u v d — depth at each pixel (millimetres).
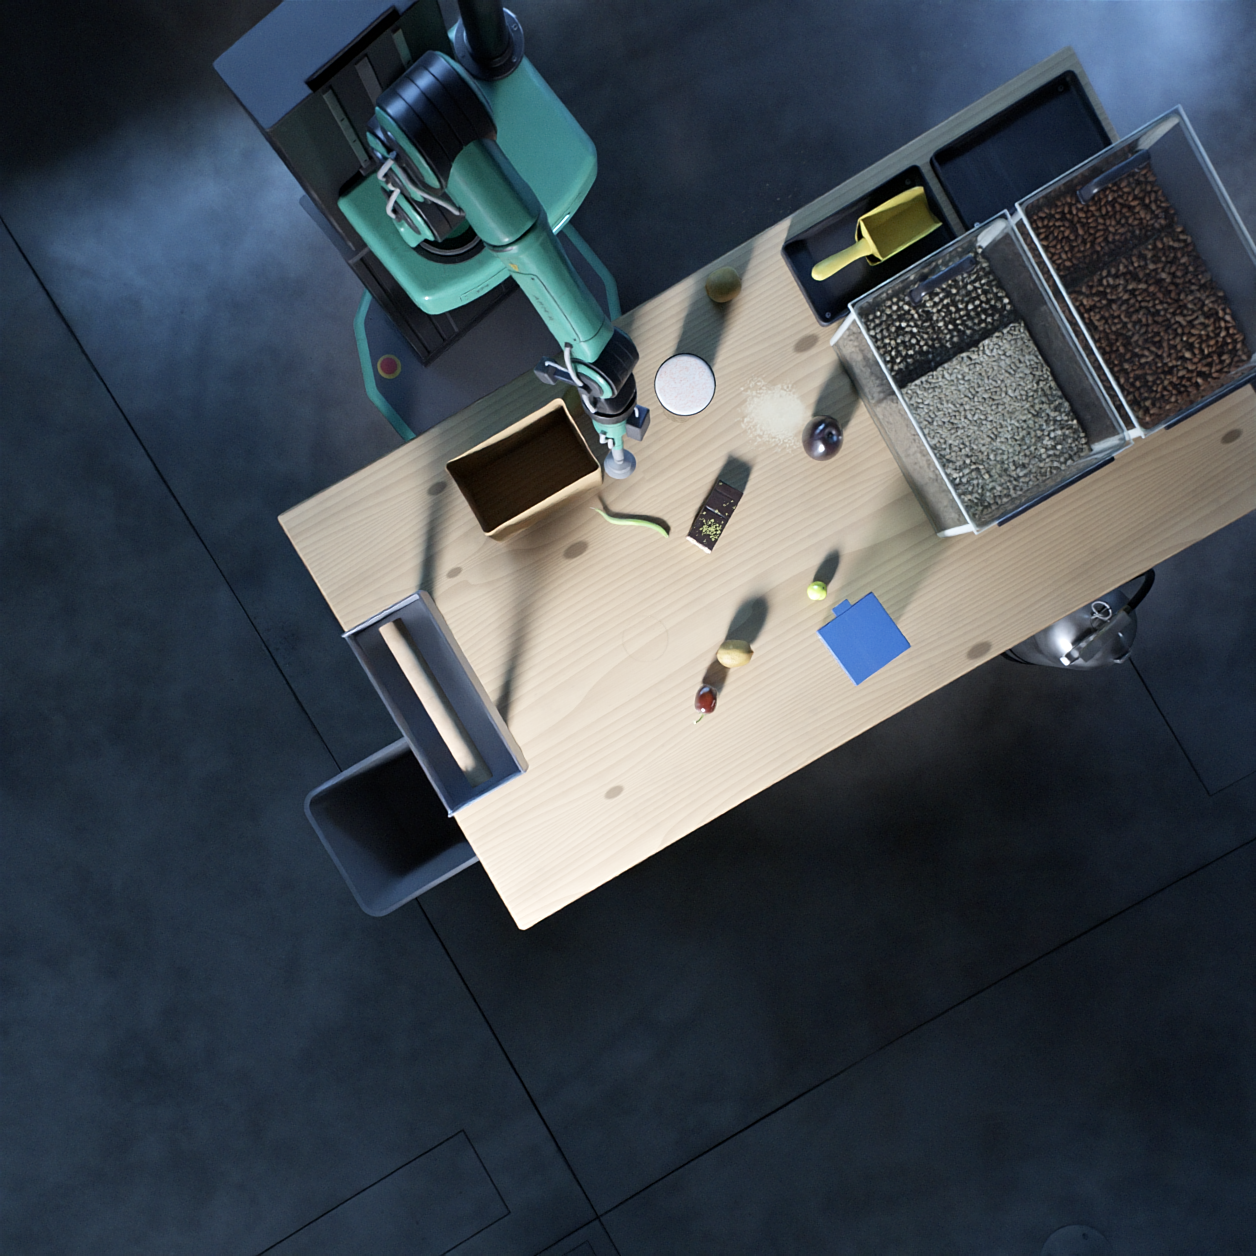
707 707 1803
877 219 1792
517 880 1840
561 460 1818
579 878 1841
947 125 1811
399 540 1819
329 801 2359
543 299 1244
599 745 1835
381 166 1272
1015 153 1810
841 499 1828
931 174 1813
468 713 1670
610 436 1484
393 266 1545
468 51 1518
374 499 1816
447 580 1822
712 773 1839
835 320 1796
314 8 1316
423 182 1255
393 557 1819
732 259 1812
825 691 1838
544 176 1540
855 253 1767
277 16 1316
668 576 1827
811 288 1812
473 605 1824
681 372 1668
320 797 2305
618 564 1825
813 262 1810
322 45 1318
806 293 1794
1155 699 2694
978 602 1837
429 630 1665
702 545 1806
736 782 1840
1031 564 1836
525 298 2392
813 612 1833
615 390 1343
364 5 1317
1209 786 2703
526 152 1538
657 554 1826
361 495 1815
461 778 1673
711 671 1834
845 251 1765
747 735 1838
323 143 1424
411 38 1372
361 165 1534
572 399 1768
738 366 1818
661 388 1669
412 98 1085
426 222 1412
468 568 1822
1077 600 1839
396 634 1631
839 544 1830
